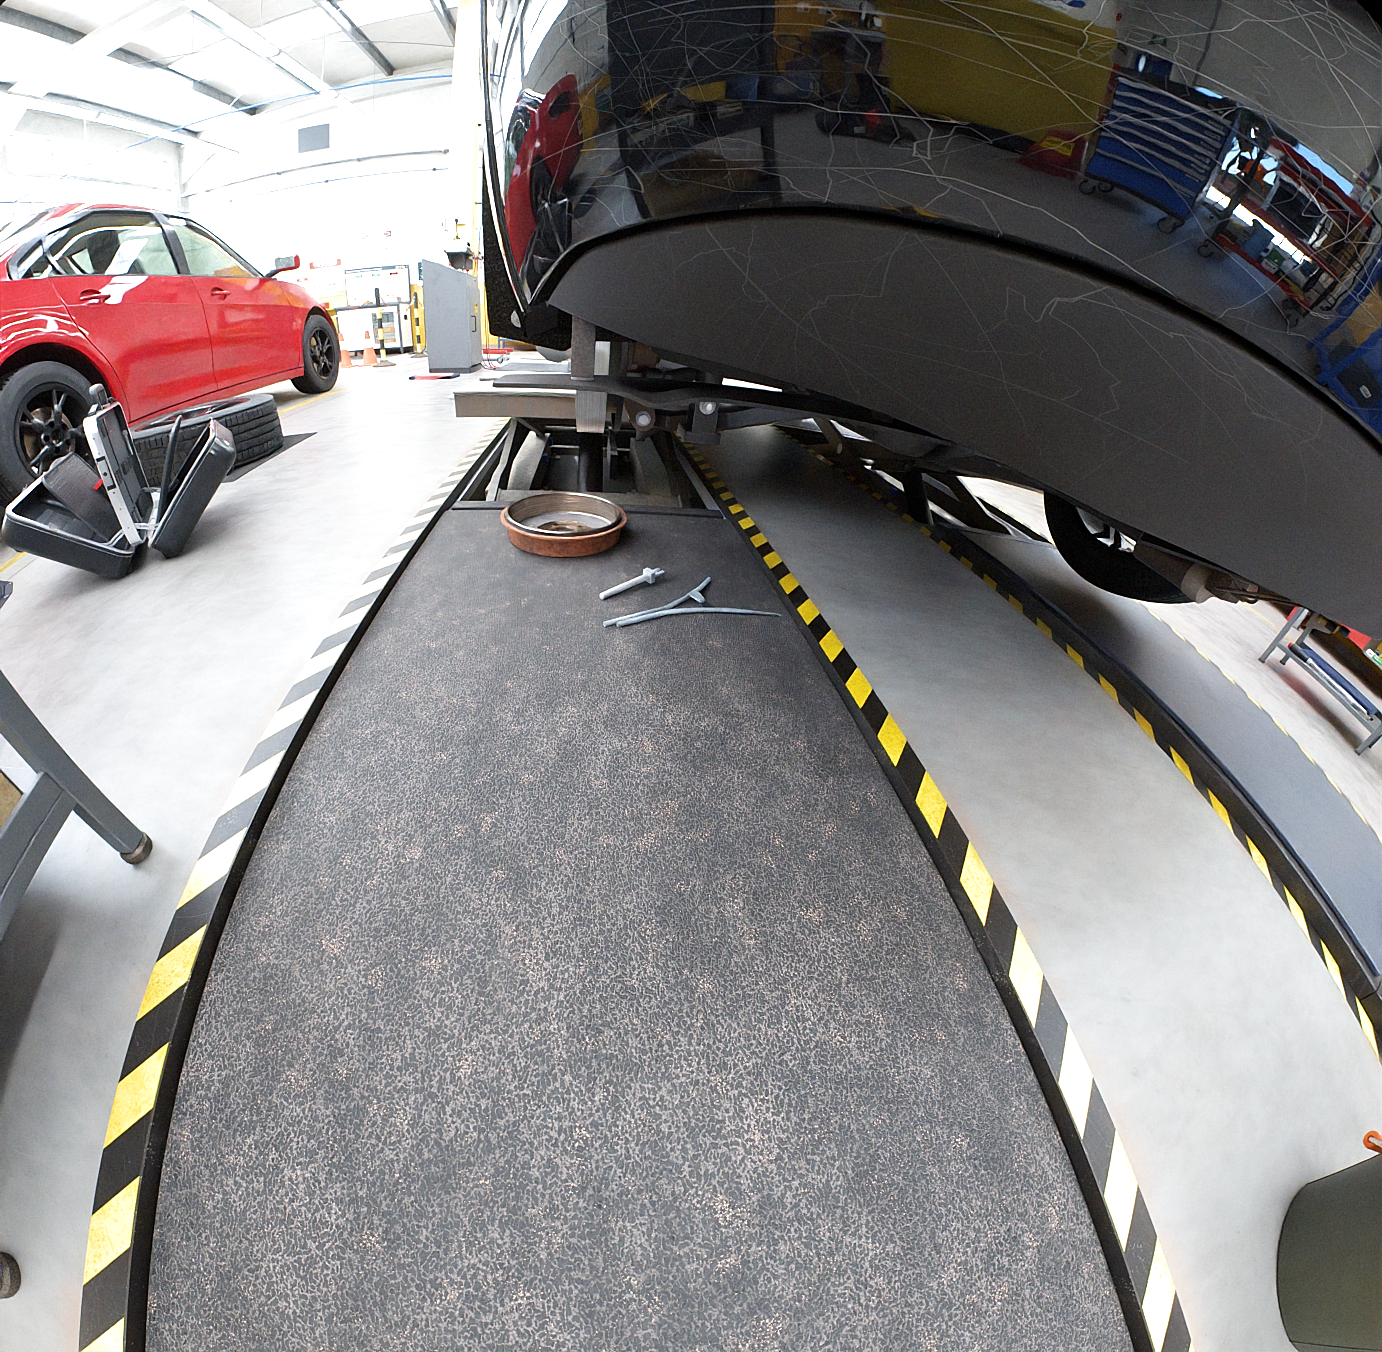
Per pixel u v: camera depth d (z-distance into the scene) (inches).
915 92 3.41
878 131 4.01
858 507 64.38
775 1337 7.92
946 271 5.37
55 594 28.43
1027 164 3.54
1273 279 2.78
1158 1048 13.70
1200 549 7.98
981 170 3.89
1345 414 3.86
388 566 36.08
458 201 126.02
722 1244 10.16
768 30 3.31
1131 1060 13.50
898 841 22.70
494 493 58.32
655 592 38.81
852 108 3.87
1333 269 2.12
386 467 57.08
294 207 186.50
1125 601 50.63
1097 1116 11.99
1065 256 4.24
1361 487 4.22
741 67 3.85
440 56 142.25
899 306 6.21
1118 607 48.07
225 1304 5.44
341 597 31.98
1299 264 2.41
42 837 9.81
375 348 251.35
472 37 82.69
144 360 50.91
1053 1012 15.44
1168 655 40.29
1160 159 2.59
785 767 25.73
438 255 234.12
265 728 21.83
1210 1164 9.37
